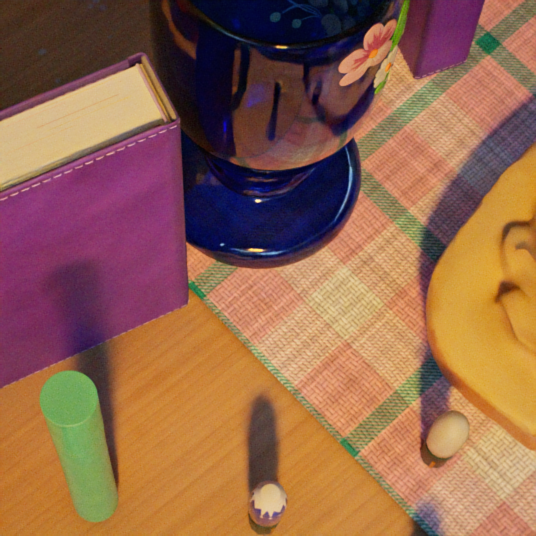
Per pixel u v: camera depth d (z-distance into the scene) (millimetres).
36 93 530
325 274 507
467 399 485
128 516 472
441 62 531
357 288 505
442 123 532
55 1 546
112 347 494
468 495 479
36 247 392
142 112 366
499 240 479
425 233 515
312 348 496
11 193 355
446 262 479
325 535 474
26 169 359
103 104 367
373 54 383
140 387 490
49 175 356
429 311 477
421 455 480
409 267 509
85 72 535
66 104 366
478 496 479
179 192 404
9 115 364
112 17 545
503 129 533
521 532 475
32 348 463
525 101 538
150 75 368
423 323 502
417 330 500
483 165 526
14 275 402
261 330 497
